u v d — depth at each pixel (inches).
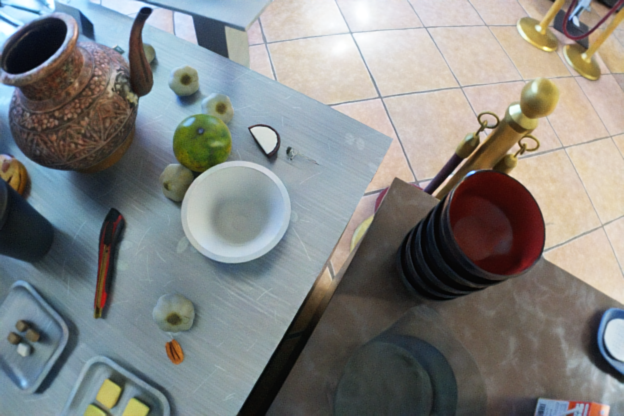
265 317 16.71
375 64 69.68
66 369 14.21
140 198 18.38
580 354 19.56
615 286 55.64
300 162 20.35
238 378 15.37
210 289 16.94
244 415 42.37
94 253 16.82
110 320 15.60
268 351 16.06
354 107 64.56
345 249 53.60
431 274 15.12
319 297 50.24
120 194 18.33
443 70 71.42
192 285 16.90
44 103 13.67
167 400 14.03
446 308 20.16
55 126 14.01
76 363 14.43
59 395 13.60
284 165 20.17
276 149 19.93
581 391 18.52
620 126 73.14
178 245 17.63
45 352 14.30
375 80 67.89
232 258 15.71
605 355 18.97
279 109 21.69
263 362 15.82
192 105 21.17
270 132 20.36
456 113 66.94
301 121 21.50
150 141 19.86
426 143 63.13
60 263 16.31
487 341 19.53
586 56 78.20
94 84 14.88
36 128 13.82
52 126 13.95
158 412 14.06
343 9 75.94
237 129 20.80
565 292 21.27
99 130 15.24
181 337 15.80
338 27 73.14
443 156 62.43
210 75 22.26
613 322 20.08
